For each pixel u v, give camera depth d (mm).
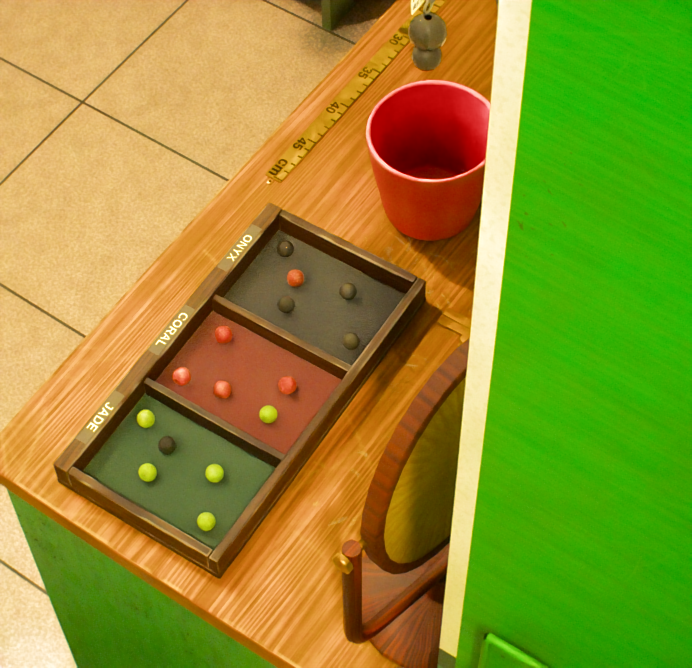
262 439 1252
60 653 2069
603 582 664
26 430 1266
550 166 491
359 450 1254
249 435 1235
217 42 2655
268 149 1420
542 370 576
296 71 2616
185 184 2490
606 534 633
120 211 2463
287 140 1425
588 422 582
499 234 533
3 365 2313
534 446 618
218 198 1390
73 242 2432
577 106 464
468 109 1338
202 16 2688
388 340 1289
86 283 2391
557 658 745
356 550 966
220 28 2672
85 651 1527
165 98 2588
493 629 764
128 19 2688
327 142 1423
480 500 676
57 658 2065
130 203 2472
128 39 2662
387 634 1154
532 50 458
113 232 2442
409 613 1157
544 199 505
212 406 1268
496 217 527
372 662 1158
